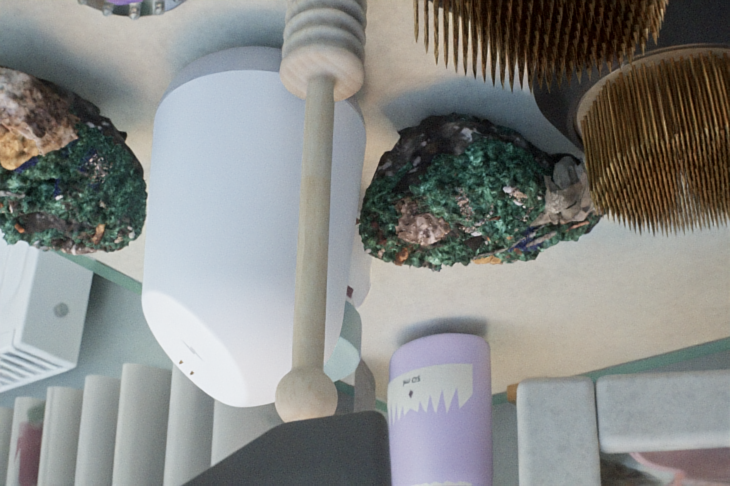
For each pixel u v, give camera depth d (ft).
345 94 0.739
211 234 0.718
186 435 1.533
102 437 1.684
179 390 1.568
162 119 0.805
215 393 0.779
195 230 0.724
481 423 1.271
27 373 2.504
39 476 1.725
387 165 0.880
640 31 0.627
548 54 0.665
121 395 1.649
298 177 0.750
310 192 0.664
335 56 0.702
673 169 0.744
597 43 0.619
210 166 0.744
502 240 0.886
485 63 0.650
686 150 0.776
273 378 0.724
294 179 0.747
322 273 0.638
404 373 1.341
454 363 1.305
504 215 0.836
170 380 1.686
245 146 0.747
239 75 0.775
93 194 0.838
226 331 0.699
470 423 1.263
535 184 0.841
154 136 0.819
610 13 0.604
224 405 1.488
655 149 0.720
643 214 0.834
